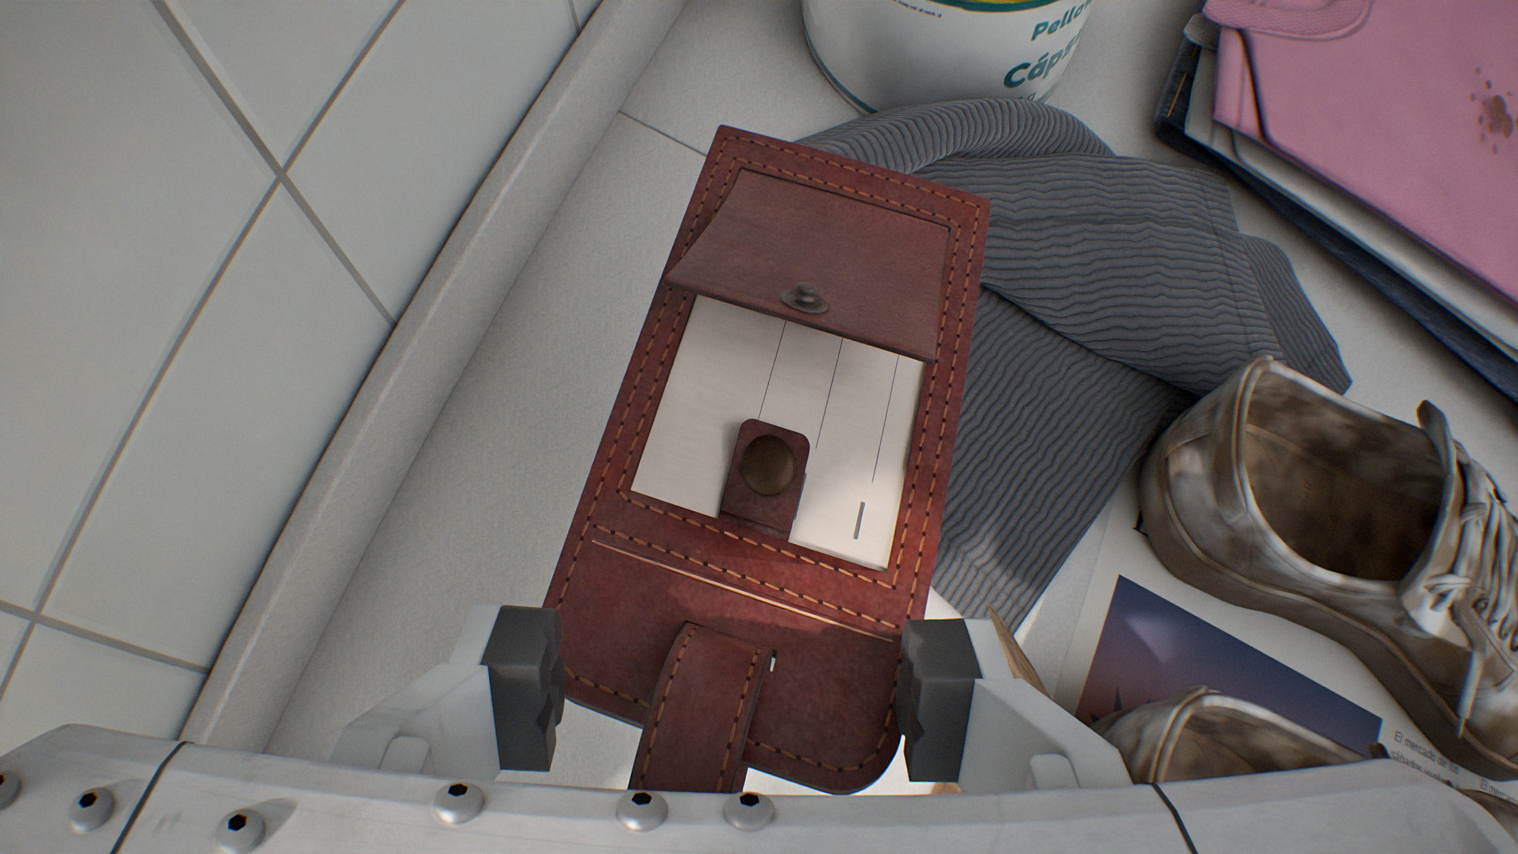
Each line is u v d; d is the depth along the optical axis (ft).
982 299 1.324
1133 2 1.536
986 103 1.261
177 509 0.953
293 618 1.179
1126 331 1.252
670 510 0.563
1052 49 1.284
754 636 0.528
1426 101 1.223
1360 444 1.112
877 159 1.211
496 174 1.287
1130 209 1.285
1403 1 1.294
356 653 1.263
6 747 0.791
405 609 1.279
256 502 1.092
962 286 0.643
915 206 0.675
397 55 1.015
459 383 1.375
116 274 0.754
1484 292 1.173
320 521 1.160
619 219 1.443
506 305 1.409
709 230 0.610
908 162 1.230
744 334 0.627
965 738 0.447
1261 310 1.264
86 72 0.639
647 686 0.514
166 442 0.900
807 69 1.511
